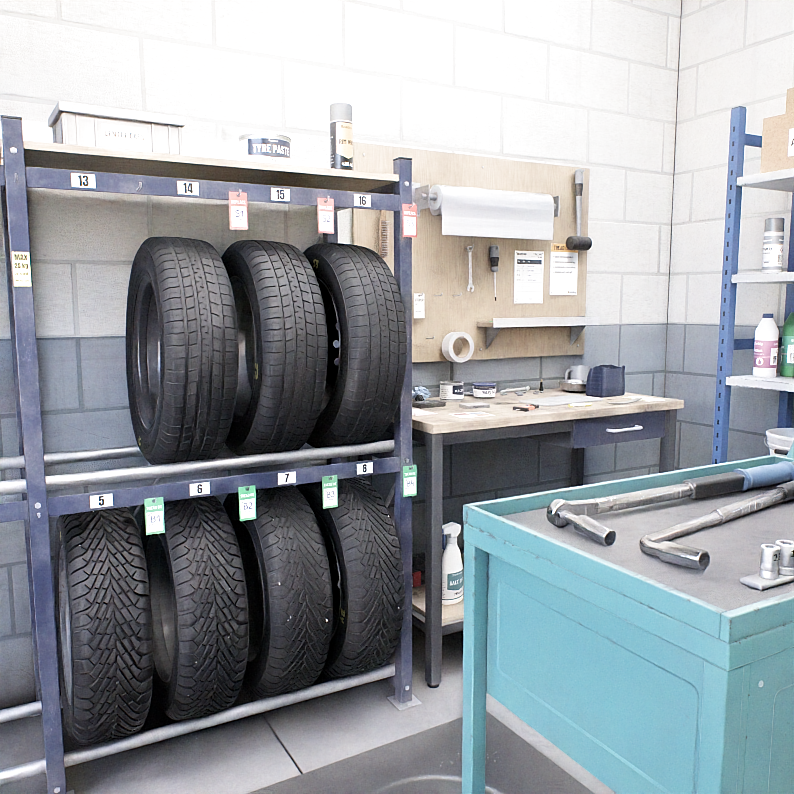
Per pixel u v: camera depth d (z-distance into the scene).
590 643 0.967
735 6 3.010
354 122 2.558
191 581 1.824
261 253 1.916
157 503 1.795
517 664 1.111
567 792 1.829
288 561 1.940
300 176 1.957
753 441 3.066
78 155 1.670
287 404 1.868
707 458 3.270
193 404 1.747
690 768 0.836
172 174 1.919
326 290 2.246
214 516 1.964
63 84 2.114
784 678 0.804
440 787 1.850
